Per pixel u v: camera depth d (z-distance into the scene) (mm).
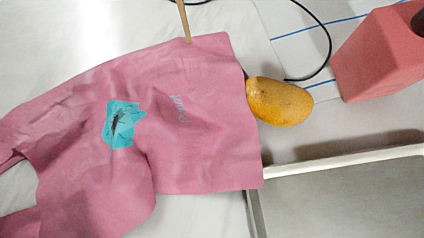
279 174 348
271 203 338
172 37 420
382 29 265
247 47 408
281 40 407
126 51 417
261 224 329
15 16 447
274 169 341
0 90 407
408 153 347
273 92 326
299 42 405
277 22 417
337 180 343
